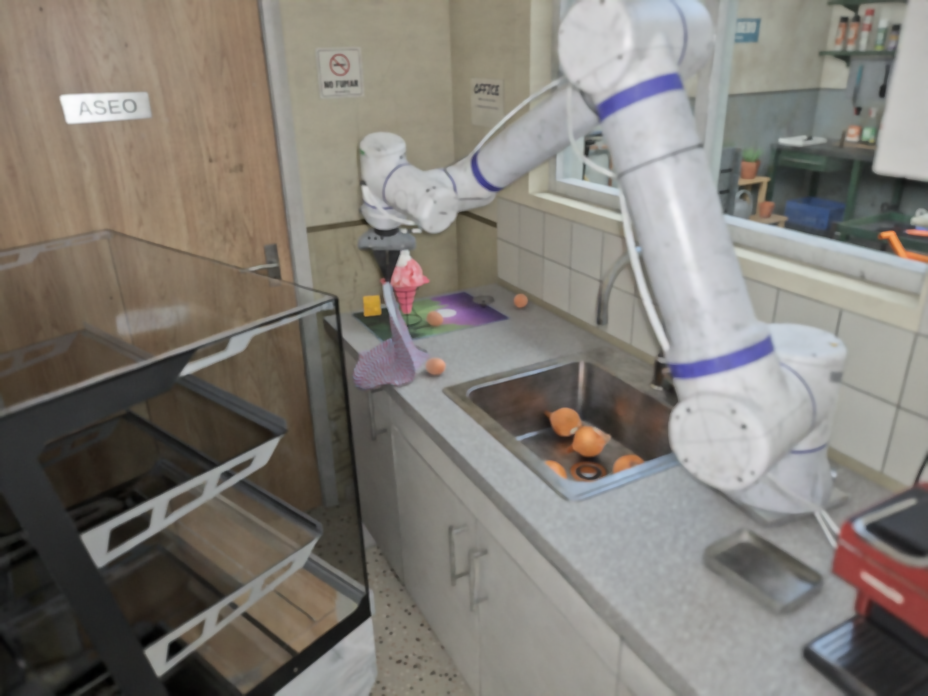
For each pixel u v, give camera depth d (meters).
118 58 1.940
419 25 2.306
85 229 2.046
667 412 1.590
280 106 2.173
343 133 2.308
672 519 1.212
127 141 2.020
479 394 1.705
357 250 2.473
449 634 1.855
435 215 1.435
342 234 2.426
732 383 1.014
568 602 1.233
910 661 0.886
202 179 2.151
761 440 0.985
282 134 2.205
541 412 1.815
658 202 1.014
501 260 2.373
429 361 1.750
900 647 0.906
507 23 2.054
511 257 2.310
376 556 2.499
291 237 2.337
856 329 1.274
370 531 2.369
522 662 1.467
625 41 0.960
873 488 1.281
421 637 2.153
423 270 2.627
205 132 2.110
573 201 2.022
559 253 2.060
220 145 2.142
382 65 2.293
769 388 1.019
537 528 1.198
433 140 2.468
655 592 1.053
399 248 1.668
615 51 0.974
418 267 2.032
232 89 2.105
